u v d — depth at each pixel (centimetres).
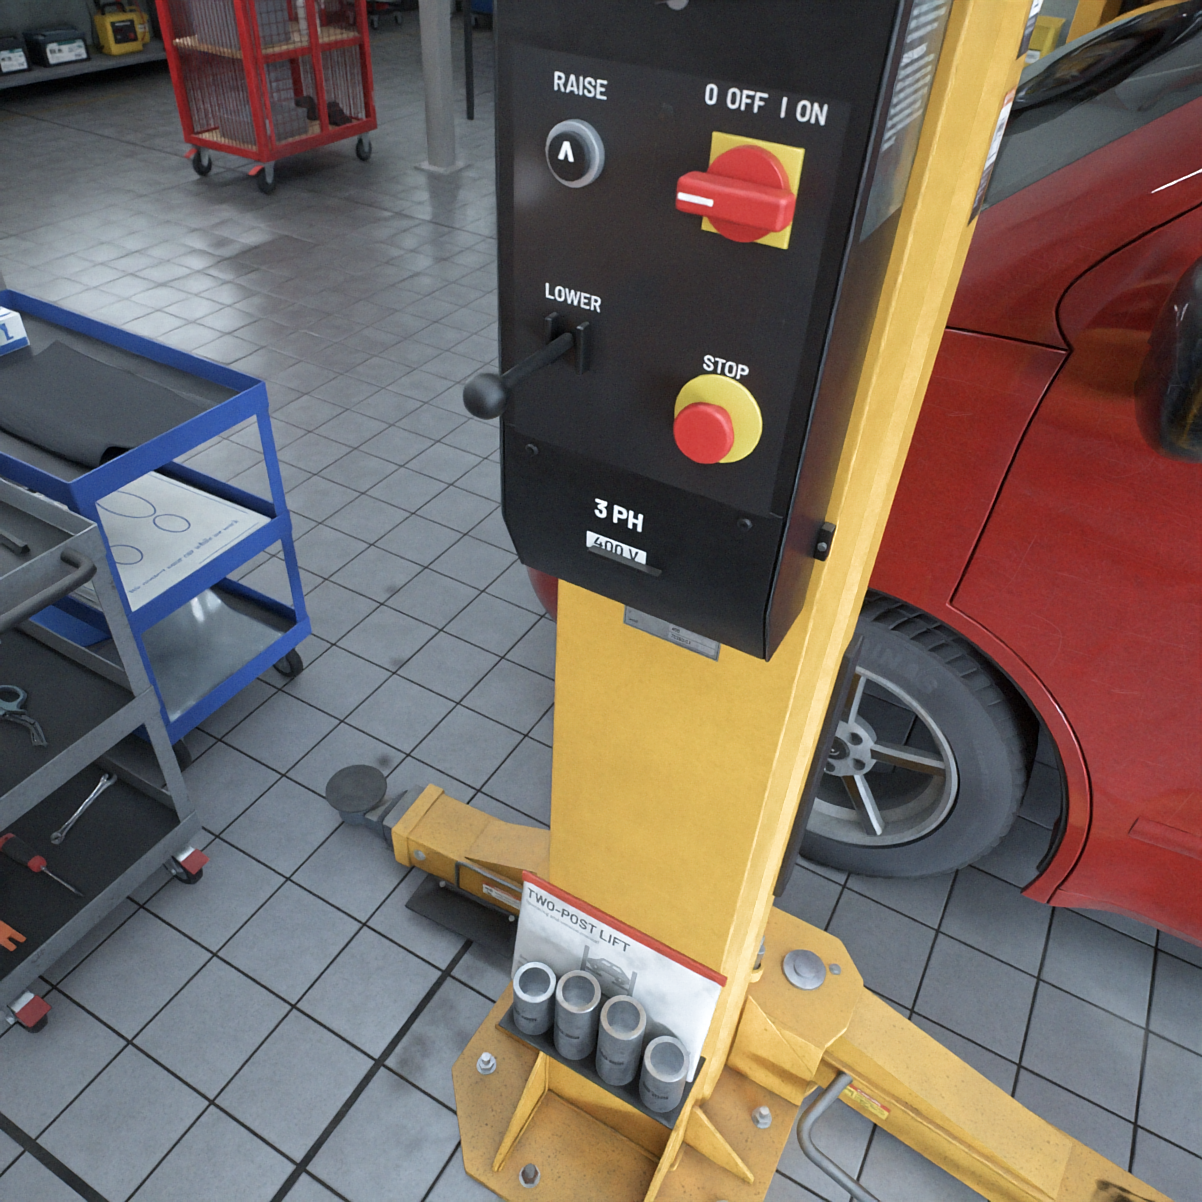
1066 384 122.2
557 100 54.7
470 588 268.9
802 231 51.9
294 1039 169.8
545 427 68.6
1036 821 216.1
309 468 311.6
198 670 218.7
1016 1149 148.4
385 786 200.3
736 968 132.7
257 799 209.5
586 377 64.4
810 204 50.9
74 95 650.5
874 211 52.7
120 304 399.8
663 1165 145.3
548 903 126.0
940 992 183.1
